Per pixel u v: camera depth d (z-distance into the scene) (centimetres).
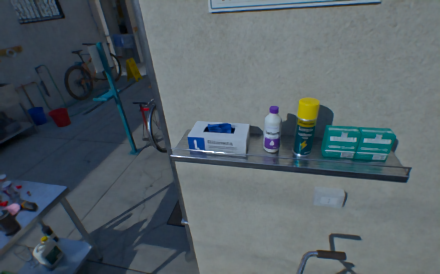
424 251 111.7
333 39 71.3
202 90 90.9
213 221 136.5
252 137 93.6
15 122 371.8
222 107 93.1
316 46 73.4
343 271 134.9
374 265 125.7
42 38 454.0
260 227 129.7
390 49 69.4
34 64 442.2
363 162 76.1
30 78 436.7
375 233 112.4
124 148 340.9
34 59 441.6
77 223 166.6
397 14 64.5
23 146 365.6
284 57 77.4
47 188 152.9
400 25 65.7
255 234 134.3
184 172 119.0
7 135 358.3
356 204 105.1
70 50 517.2
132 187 269.0
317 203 104.5
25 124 387.8
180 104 96.8
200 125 90.7
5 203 142.2
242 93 87.9
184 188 125.9
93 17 569.8
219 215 132.0
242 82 85.5
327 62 75.3
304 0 66.7
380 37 68.3
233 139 80.5
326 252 91.3
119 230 219.9
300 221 119.7
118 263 192.3
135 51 763.1
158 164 302.7
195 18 76.9
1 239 121.3
